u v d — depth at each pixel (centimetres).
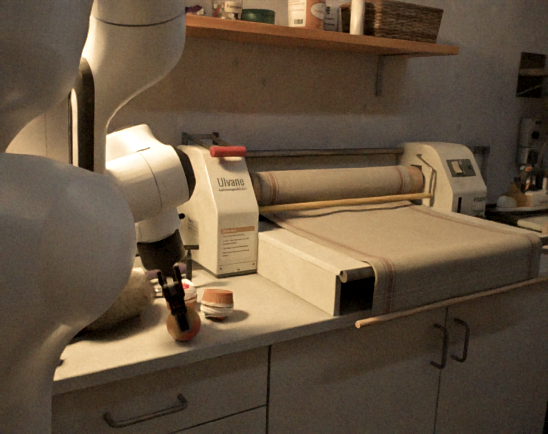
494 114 217.8
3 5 34.1
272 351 106.8
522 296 148.3
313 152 164.5
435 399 136.9
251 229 132.2
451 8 194.5
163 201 78.5
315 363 113.3
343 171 160.9
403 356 127.4
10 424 35.5
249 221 131.6
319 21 145.3
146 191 76.4
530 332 153.9
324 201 151.7
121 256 32.8
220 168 131.7
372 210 161.7
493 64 211.8
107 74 63.6
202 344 96.0
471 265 123.5
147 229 87.4
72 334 34.3
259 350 105.0
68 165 33.3
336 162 174.1
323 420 117.7
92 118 66.2
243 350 99.9
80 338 96.5
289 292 123.3
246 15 144.1
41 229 29.1
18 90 36.7
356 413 122.7
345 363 117.9
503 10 208.9
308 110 171.0
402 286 113.1
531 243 135.3
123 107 140.9
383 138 189.5
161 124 147.1
